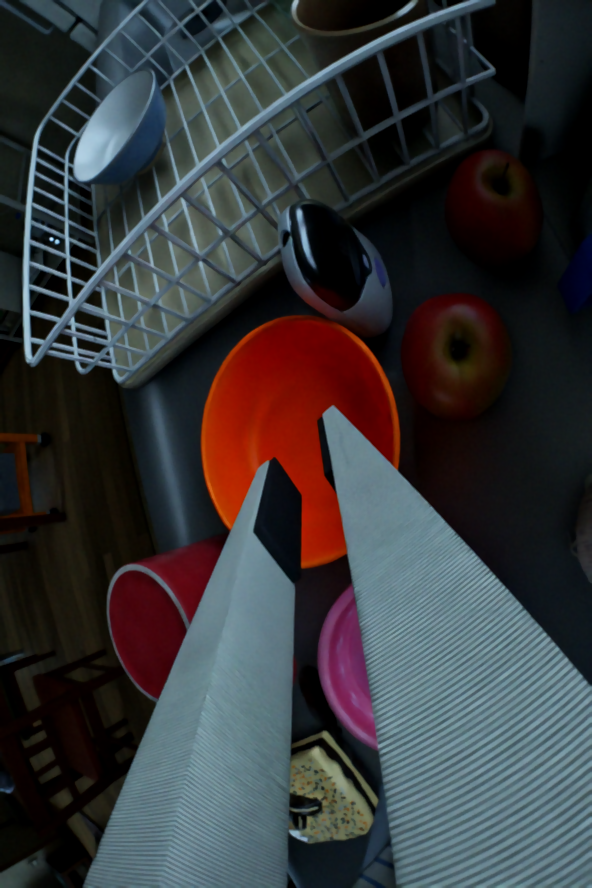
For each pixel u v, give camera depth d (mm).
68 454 1663
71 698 1001
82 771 1031
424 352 170
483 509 205
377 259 201
